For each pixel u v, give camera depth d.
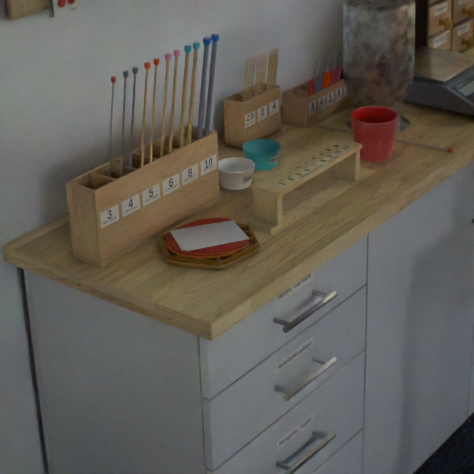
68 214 2.434
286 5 2.910
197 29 2.654
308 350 2.372
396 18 2.679
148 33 2.525
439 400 2.964
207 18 2.674
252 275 2.176
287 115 2.859
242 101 2.737
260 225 2.337
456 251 2.838
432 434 2.980
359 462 2.677
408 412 2.829
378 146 2.616
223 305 2.079
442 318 2.861
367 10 2.674
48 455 2.505
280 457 2.380
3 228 2.309
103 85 2.449
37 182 2.357
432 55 3.071
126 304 2.142
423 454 2.964
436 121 2.861
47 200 2.392
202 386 2.126
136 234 2.280
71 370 2.347
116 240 2.236
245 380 2.208
